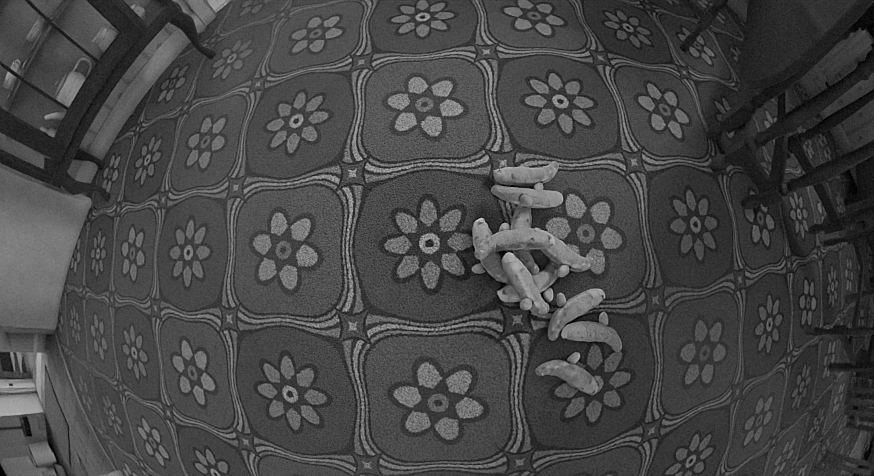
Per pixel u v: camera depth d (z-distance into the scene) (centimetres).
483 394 52.5
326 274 58.3
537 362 53.4
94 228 63.8
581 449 48.6
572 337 50.8
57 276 53.6
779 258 54.1
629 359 52.4
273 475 48.2
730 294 53.5
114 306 57.5
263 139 65.7
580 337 50.7
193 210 62.6
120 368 53.0
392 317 56.2
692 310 53.6
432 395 52.8
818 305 48.8
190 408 51.5
